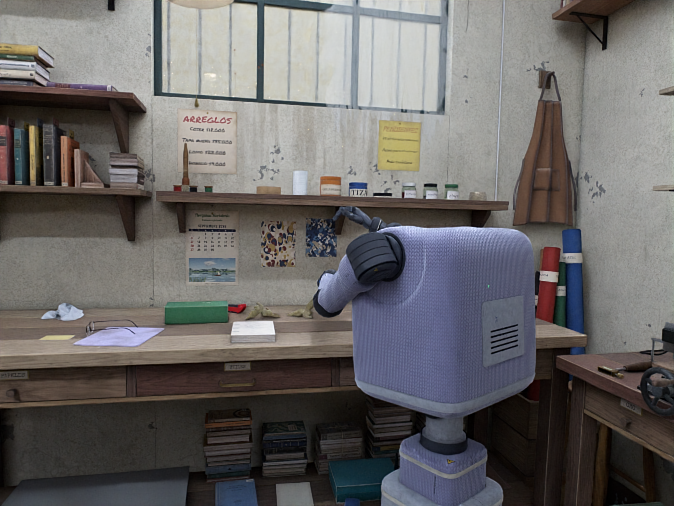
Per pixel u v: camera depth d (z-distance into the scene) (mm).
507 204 2197
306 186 2067
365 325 1252
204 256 2110
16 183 1745
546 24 2354
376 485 1879
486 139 2338
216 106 2071
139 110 1964
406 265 1153
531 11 2332
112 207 2019
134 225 2030
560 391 1775
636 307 2098
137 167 1854
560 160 2355
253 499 1828
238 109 2090
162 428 2135
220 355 1464
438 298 1078
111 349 1420
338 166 2201
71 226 1992
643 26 2061
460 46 2273
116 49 1972
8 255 1952
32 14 1899
